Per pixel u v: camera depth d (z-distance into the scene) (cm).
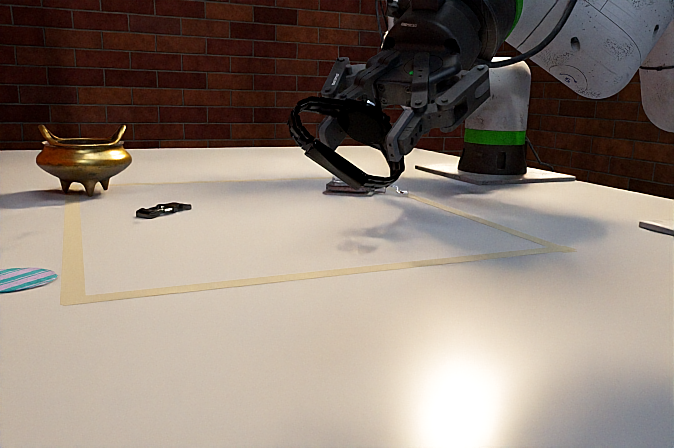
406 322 51.7
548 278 65.0
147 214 87.2
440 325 51.2
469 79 46.3
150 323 49.9
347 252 72.8
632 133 248.7
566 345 48.0
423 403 38.5
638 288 62.5
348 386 40.4
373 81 49.3
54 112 253.4
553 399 39.5
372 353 45.5
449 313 54.0
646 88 95.9
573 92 275.2
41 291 56.7
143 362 43.0
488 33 53.4
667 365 45.0
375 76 49.2
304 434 34.8
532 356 45.8
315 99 44.2
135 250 71.1
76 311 52.1
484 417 37.1
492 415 37.4
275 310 53.6
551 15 59.3
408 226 87.3
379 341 47.7
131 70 262.1
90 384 39.8
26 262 65.4
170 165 142.8
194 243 74.9
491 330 50.5
